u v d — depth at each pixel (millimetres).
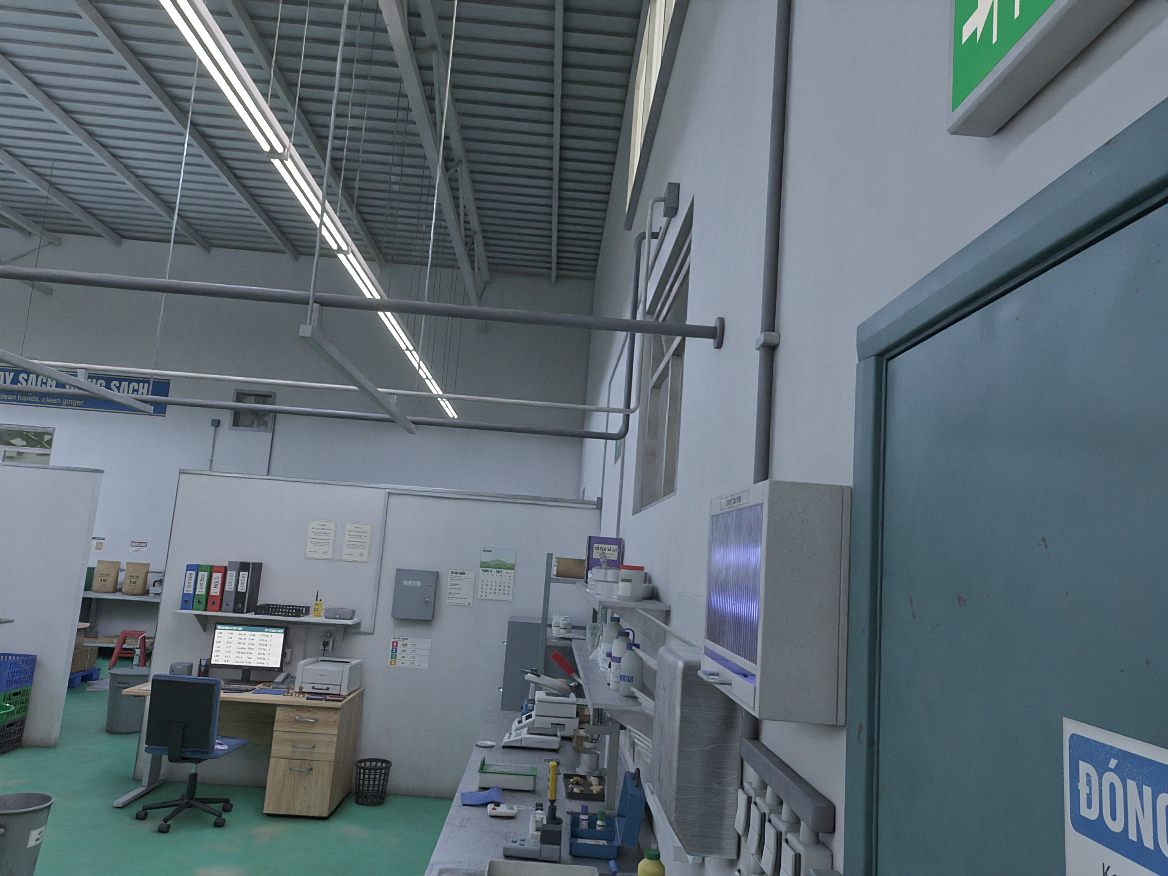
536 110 8158
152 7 7092
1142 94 598
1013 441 715
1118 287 598
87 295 12602
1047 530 657
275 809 5460
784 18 1628
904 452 933
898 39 1069
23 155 10233
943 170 904
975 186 830
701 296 2461
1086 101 662
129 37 7579
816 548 1083
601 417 7650
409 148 9136
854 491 1032
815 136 1405
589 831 2704
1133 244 586
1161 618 532
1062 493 642
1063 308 660
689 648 1792
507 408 12585
